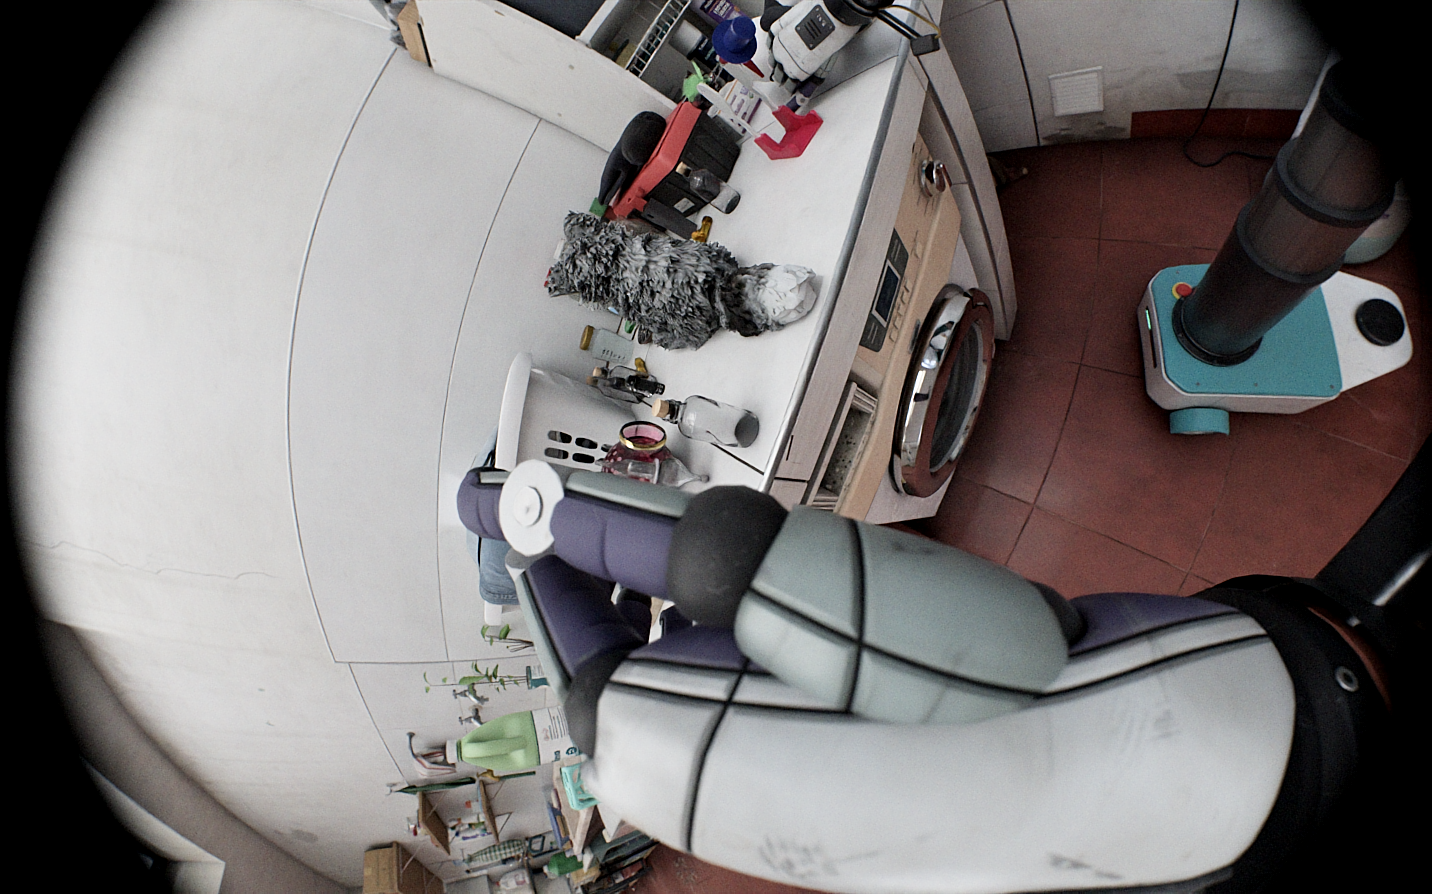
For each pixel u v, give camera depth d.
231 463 0.268
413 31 0.189
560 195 0.547
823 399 0.278
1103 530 0.521
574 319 0.669
